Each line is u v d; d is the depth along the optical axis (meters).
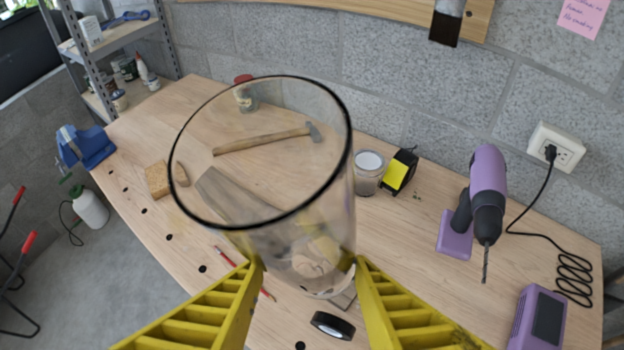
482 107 0.517
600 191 0.413
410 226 0.556
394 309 0.098
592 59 0.306
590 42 0.294
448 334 0.075
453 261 0.491
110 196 0.633
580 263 0.440
